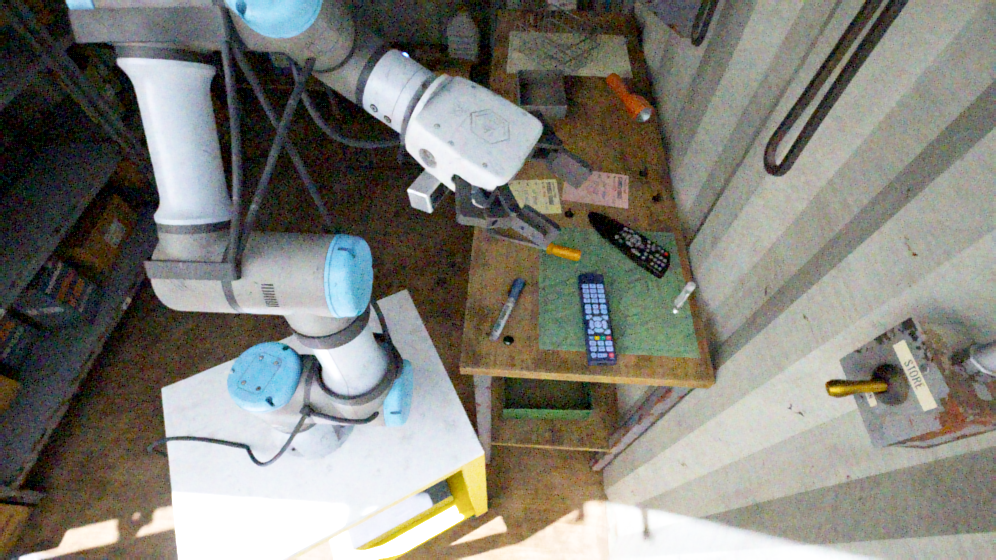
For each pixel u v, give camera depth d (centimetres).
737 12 76.7
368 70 38.4
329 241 37.6
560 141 44.2
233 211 33.9
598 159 106.5
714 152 88.8
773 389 61.8
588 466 156.5
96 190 163.6
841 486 52.1
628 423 112.4
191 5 30.2
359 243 38.7
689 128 95.0
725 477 78.9
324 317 39.4
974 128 37.4
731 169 82.7
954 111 41.3
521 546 143.0
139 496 150.2
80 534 144.0
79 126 179.6
